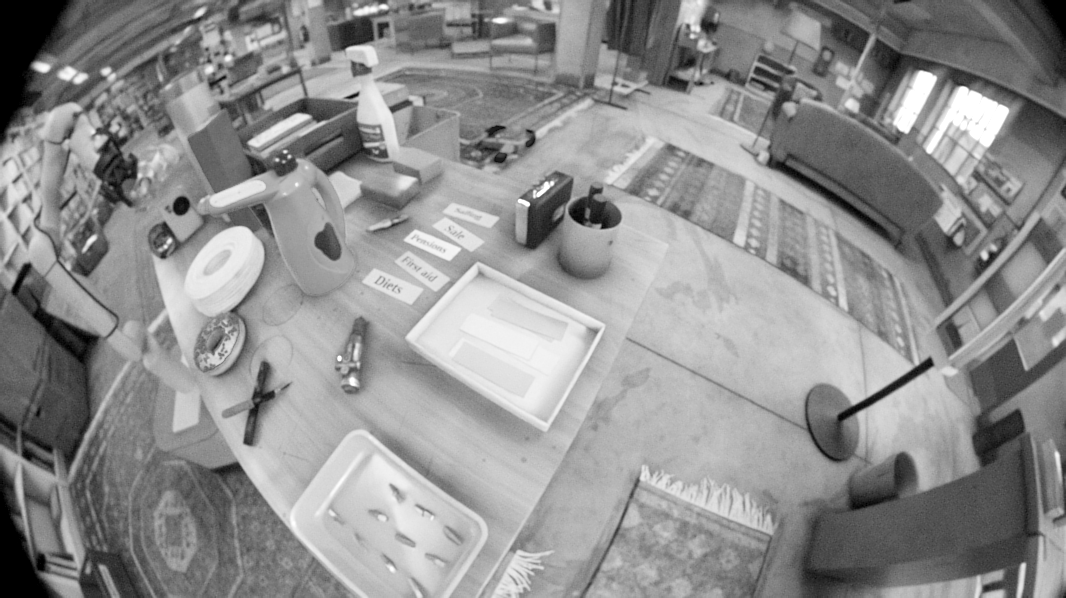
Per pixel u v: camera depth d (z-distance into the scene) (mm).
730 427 1134
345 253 424
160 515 548
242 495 749
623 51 2647
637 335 1350
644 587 786
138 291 1131
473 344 393
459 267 471
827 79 4435
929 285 2075
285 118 669
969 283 1611
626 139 2509
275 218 311
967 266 1664
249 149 612
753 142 3083
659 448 1074
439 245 493
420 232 508
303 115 659
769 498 965
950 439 1071
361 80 494
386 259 469
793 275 1717
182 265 420
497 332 406
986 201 1339
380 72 3703
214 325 326
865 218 2549
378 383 354
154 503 561
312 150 579
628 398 1181
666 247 544
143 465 625
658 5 2216
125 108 3217
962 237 1715
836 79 4302
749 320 1464
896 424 1150
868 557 546
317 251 370
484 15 5146
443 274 459
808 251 1905
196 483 702
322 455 293
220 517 668
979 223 1479
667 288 1526
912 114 2893
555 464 324
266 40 4174
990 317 411
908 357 1439
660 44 3468
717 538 881
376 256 471
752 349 1363
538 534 878
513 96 2950
